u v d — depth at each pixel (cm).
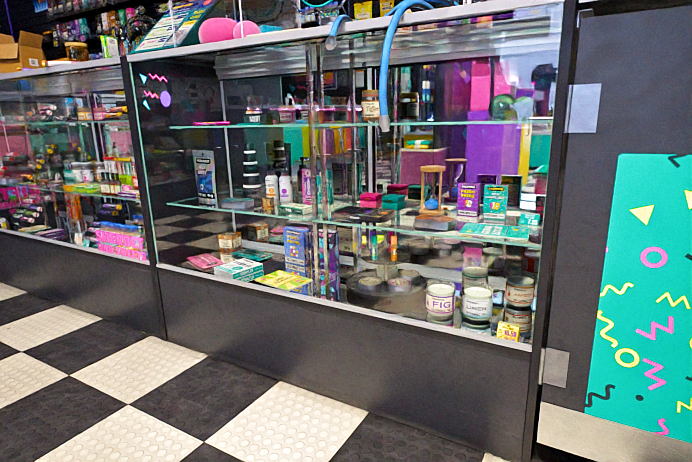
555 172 80.1
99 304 175.3
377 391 113.5
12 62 200.9
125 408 121.0
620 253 78.1
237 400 123.2
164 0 351.8
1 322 175.8
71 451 105.6
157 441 108.2
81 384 132.6
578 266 82.2
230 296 134.1
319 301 116.0
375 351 110.9
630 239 76.8
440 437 107.1
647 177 73.5
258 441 107.3
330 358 119.2
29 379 135.9
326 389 122.6
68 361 145.6
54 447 107.0
